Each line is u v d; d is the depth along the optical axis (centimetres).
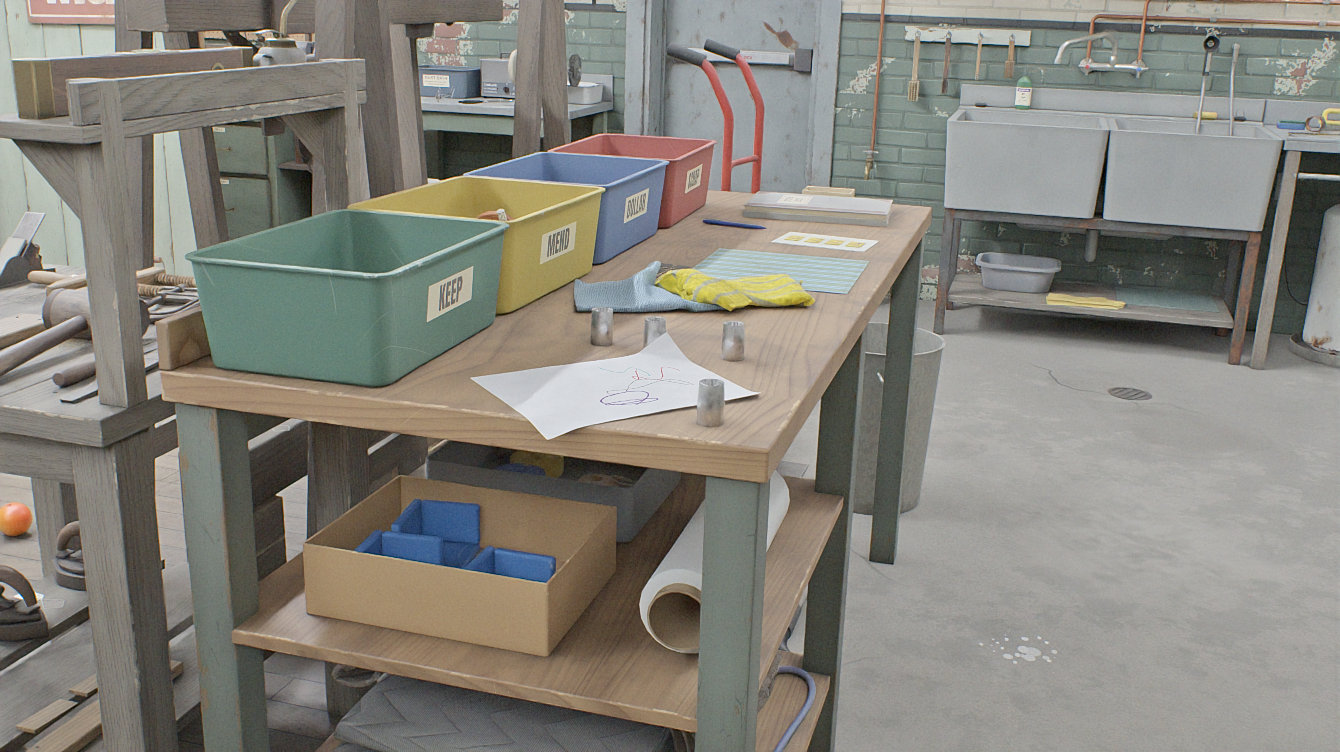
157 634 177.0
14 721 194.1
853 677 257.2
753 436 137.0
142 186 257.1
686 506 205.4
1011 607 288.9
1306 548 325.5
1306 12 503.0
